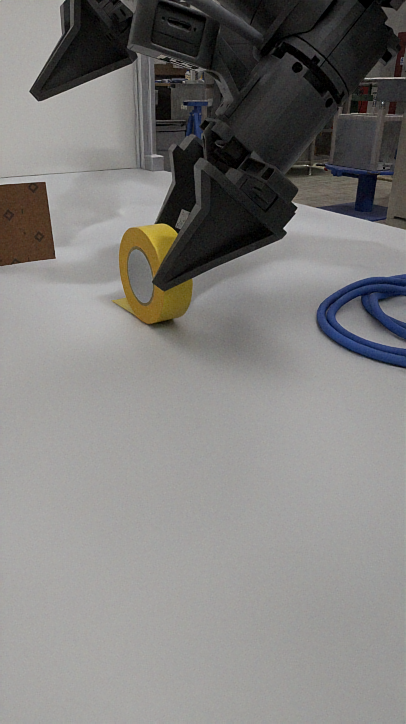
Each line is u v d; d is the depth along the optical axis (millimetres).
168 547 198
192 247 332
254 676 155
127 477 233
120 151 1053
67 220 664
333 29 308
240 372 320
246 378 313
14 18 868
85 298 425
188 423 271
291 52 326
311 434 264
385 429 269
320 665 159
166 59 323
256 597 179
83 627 169
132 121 1044
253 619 172
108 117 1015
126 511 214
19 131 936
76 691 151
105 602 177
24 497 221
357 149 3997
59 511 214
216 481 232
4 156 938
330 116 337
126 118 1035
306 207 757
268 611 175
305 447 254
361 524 210
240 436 261
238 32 303
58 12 901
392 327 368
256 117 322
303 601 178
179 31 298
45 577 185
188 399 291
